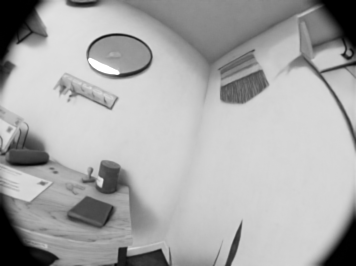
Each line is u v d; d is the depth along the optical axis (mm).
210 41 700
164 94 565
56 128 171
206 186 459
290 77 193
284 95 228
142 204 414
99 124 325
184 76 690
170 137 578
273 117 271
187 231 365
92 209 115
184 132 650
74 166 221
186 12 411
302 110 151
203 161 571
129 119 427
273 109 276
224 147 477
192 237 315
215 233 251
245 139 379
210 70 985
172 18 494
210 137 605
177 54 661
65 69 164
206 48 815
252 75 399
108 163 275
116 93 377
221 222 270
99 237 66
